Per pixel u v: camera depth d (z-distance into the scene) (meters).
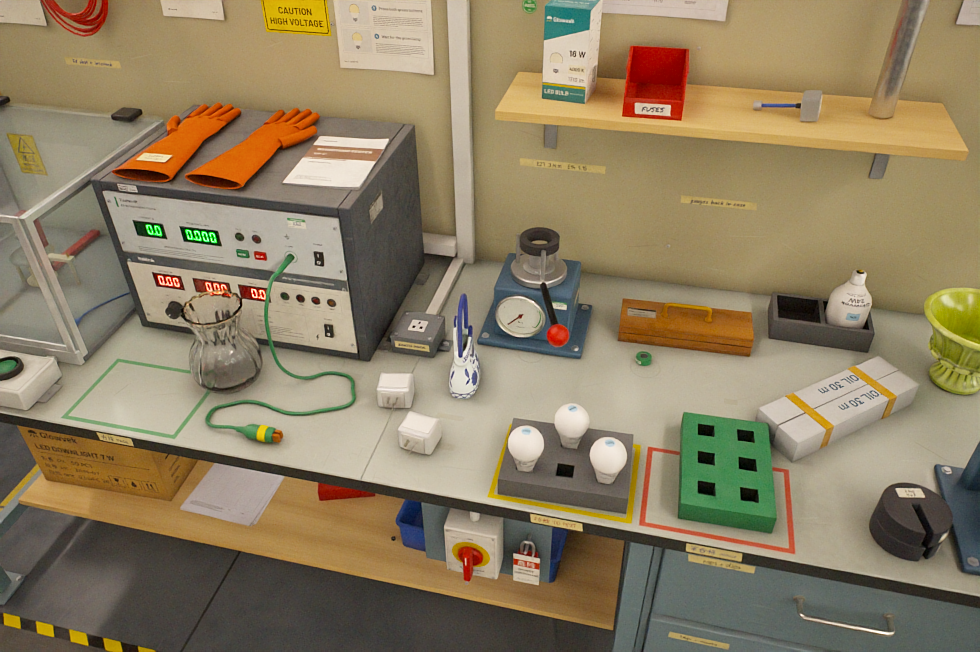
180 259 1.552
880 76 1.354
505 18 1.539
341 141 1.598
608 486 1.285
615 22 1.493
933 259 1.625
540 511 1.295
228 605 2.063
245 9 1.659
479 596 1.849
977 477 1.282
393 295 1.691
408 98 1.692
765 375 1.556
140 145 1.604
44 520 2.291
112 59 1.812
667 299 1.764
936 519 1.188
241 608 2.055
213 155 1.563
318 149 1.570
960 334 1.536
